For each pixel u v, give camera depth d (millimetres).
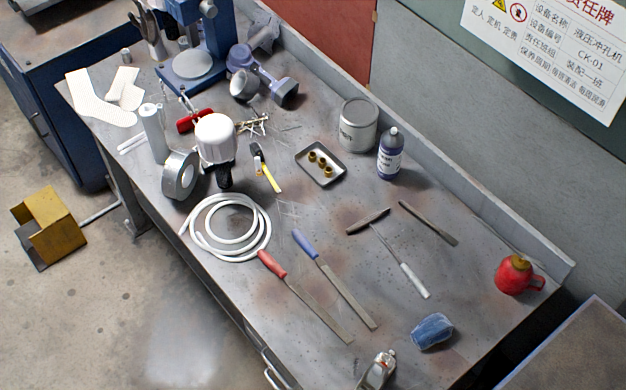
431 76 1812
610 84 1253
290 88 2009
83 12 2402
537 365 1516
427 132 1977
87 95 2087
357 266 1725
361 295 1676
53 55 2272
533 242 1677
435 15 1663
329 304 1663
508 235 1748
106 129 2009
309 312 1650
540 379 1497
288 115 2036
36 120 2745
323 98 2076
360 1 1889
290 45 2162
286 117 2031
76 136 2581
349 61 2115
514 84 1574
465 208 1828
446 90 1792
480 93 1685
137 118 2034
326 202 1844
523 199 1780
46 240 2570
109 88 2110
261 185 1881
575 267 1761
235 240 1762
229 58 2053
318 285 1694
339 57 2152
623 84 1230
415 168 1911
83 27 2354
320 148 1949
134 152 1956
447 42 1681
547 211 1727
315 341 1606
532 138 1621
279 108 2053
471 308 1653
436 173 1868
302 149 1956
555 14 1267
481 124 1750
